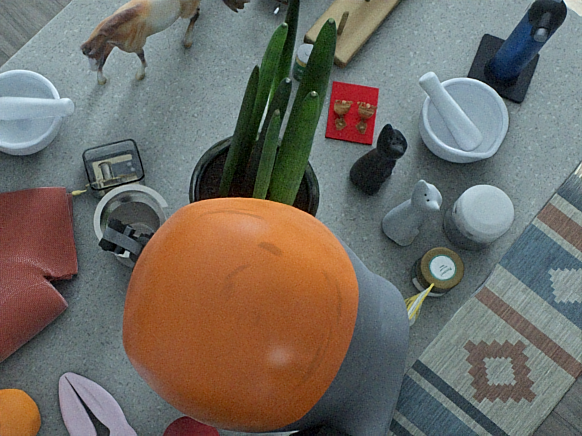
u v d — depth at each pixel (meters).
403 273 0.941
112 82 0.997
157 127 0.983
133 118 0.985
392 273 0.941
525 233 1.911
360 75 1.003
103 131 0.981
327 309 0.401
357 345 0.424
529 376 1.827
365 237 0.951
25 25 2.037
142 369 0.404
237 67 1.004
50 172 0.967
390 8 1.009
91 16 1.019
